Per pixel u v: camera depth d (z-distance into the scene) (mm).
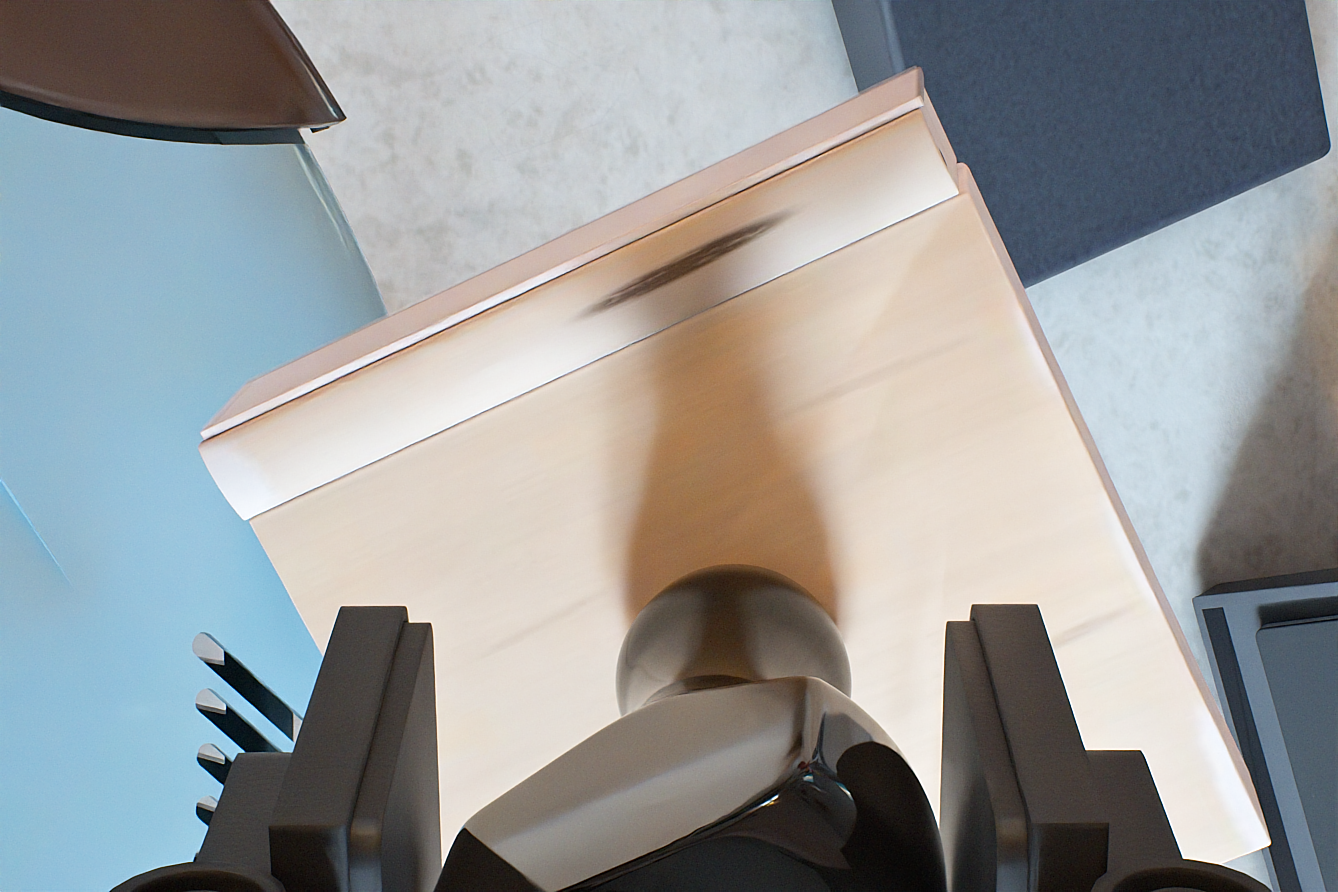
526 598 255
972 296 242
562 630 255
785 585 244
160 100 275
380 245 440
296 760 180
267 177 281
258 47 282
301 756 181
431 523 253
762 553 251
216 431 251
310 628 257
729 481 249
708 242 241
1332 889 521
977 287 242
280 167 282
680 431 248
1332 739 511
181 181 275
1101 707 253
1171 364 515
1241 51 505
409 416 249
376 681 193
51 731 264
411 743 193
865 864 184
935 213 240
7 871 261
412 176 443
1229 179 508
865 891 184
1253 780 520
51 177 267
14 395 263
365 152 439
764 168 240
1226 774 254
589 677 256
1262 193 525
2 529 262
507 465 251
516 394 249
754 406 247
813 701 198
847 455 248
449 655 257
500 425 250
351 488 253
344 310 286
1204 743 253
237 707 276
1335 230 533
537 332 245
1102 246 495
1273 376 526
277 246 281
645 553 252
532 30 453
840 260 242
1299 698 512
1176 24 496
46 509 264
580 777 205
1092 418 506
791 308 244
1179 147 501
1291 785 523
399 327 255
